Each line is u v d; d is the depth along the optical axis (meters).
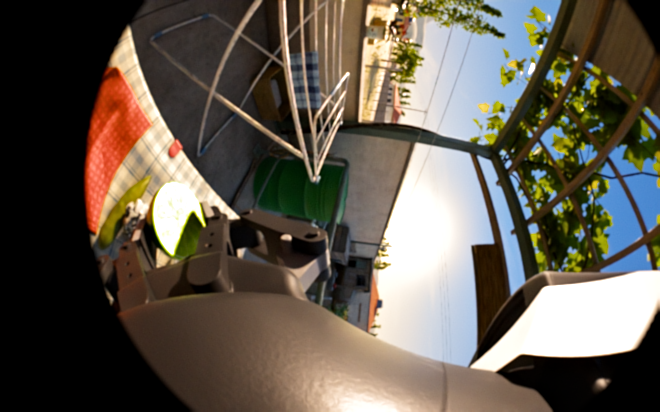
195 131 0.643
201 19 0.334
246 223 0.073
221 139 0.906
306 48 1.177
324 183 1.479
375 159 2.252
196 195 0.266
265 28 0.940
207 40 0.469
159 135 0.139
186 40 0.322
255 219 0.074
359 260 6.229
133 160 0.082
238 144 1.116
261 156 1.498
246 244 0.075
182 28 0.249
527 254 1.066
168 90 0.352
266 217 0.078
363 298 6.106
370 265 6.197
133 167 0.083
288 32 1.031
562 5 0.434
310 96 0.653
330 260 5.505
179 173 0.208
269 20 0.900
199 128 0.672
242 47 0.803
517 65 1.243
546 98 1.137
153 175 0.135
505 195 1.512
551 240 1.032
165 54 0.197
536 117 1.317
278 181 1.434
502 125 1.764
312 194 1.453
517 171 1.544
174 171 0.192
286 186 1.438
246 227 0.075
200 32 0.385
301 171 1.508
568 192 0.838
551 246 0.996
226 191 1.030
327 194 1.462
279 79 1.345
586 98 0.692
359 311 5.726
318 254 0.068
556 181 1.046
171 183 0.055
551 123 1.109
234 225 0.071
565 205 0.942
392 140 1.993
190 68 0.447
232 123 0.991
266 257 0.076
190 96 0.527
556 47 0.734
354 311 5.714
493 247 1.208
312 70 0.561
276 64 1.262
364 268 6.077
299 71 0.561
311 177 0.746
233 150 1.066
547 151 1.130
